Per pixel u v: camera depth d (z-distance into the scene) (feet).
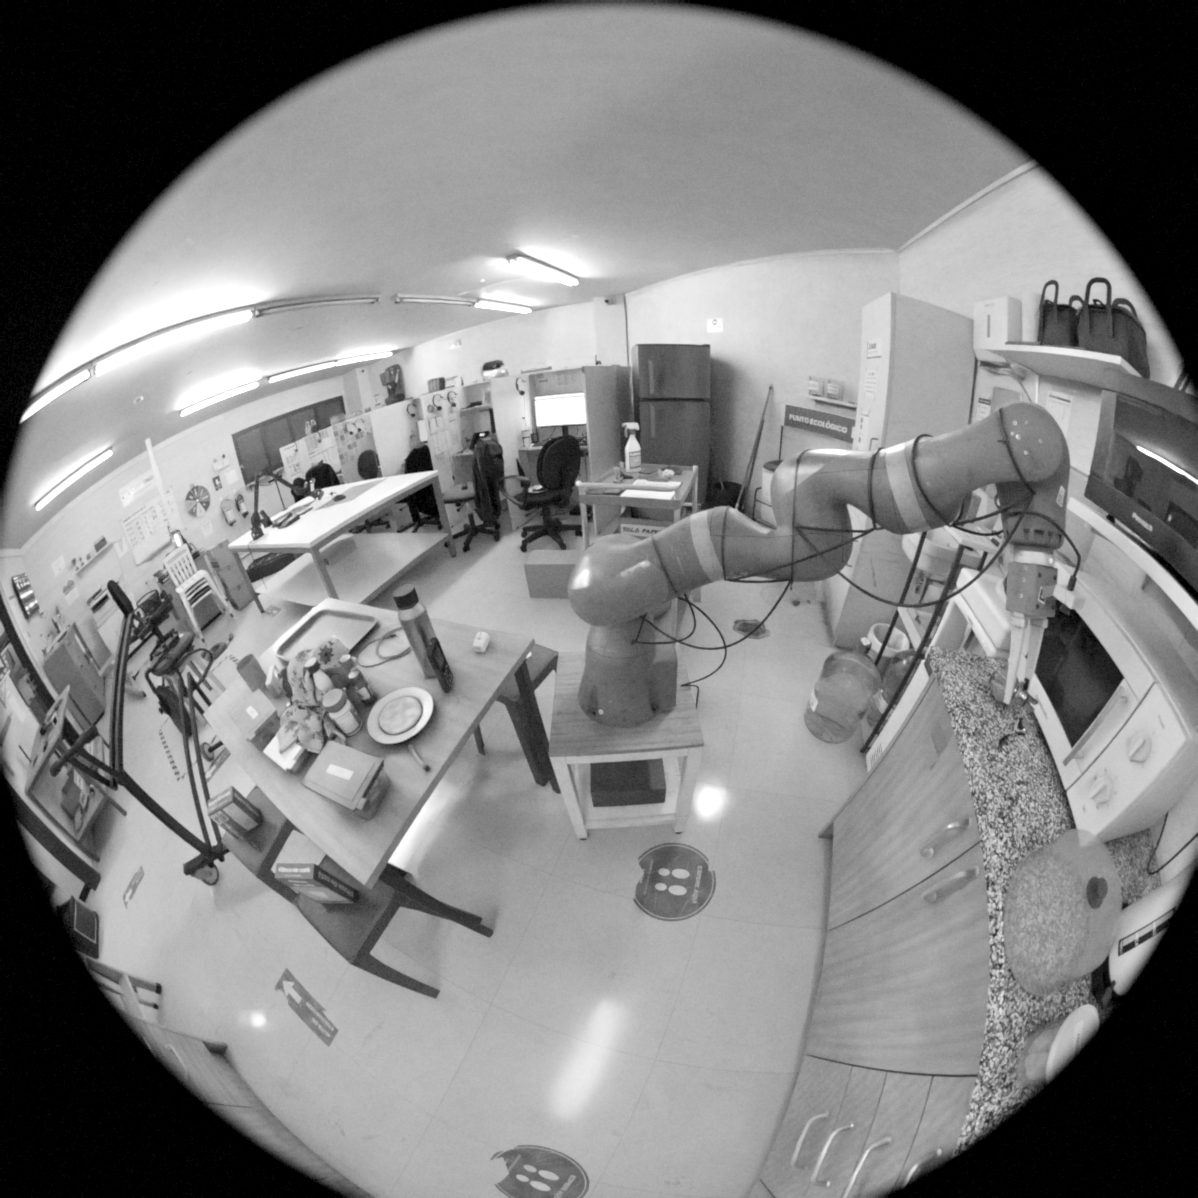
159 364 2.624
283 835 2.486
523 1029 2.229
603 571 2.319
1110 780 0.582
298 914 2.782
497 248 5.803
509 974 2.729
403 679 2.859
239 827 2.243
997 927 0.663
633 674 2.912
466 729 2.447
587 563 2.425
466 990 2.521
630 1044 2.118
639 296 11.590
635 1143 1.130
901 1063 0.642
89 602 4.899
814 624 7.042
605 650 2.867
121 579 7.070
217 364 5.082
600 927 3.197
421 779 2.113
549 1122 1.334
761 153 2.043
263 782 1.935
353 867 1.576
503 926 3.177
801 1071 1.373
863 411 4.789
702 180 3.120
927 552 3.783
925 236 2.583
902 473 1.294
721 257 7.085
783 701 5.564
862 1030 1.157
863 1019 1.233
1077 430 1.330
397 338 13.054
